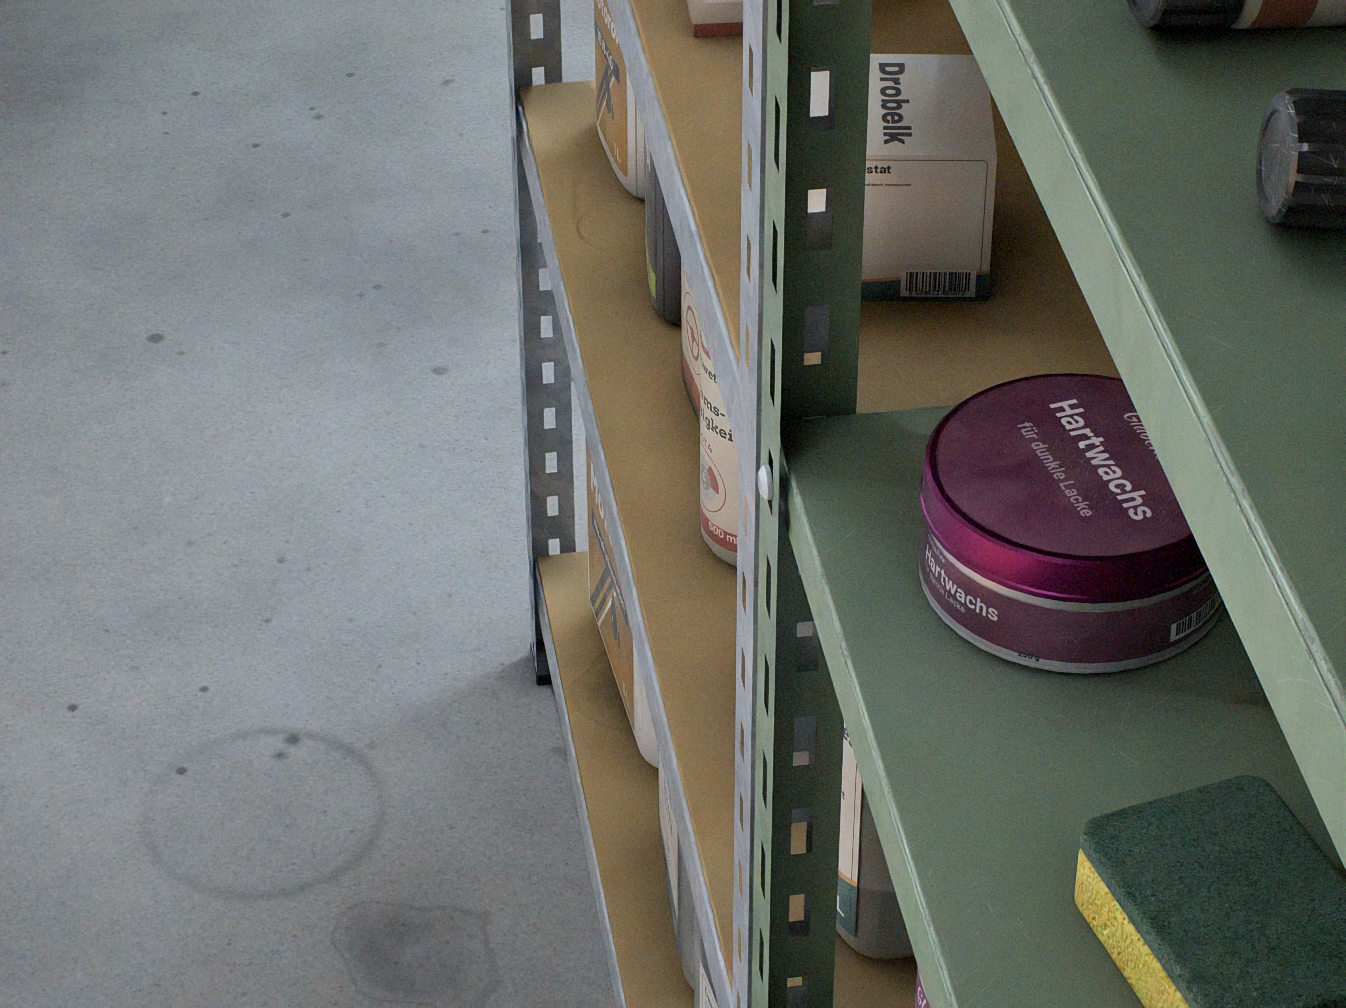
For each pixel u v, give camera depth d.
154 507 2.598
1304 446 0.642
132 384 2.730
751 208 1.177
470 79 3.119
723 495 1.718
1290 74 0.755
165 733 2.387
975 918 0.999
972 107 1.298
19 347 2.773
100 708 2.409
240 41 3.177
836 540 1.145
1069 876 1.013
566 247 1.992
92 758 2.366
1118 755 1.057
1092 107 0.744
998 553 1.067
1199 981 0.934
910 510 1.158
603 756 2.219
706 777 1.619
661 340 1.914
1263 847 0.978
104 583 2.524
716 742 1.639
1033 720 1.071
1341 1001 0.929
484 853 2.288
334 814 2.319
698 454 1.827
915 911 1.018
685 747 1.636
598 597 2.273
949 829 1.030
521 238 2.225
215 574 2.532
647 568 1.748
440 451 2.655
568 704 2.261
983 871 1.015
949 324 1.301
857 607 1.116
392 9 3.226
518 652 2.458
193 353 2.765
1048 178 0.757
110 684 2.430
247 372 2.743
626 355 1.903
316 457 2.650
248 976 2.195
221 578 2.528
